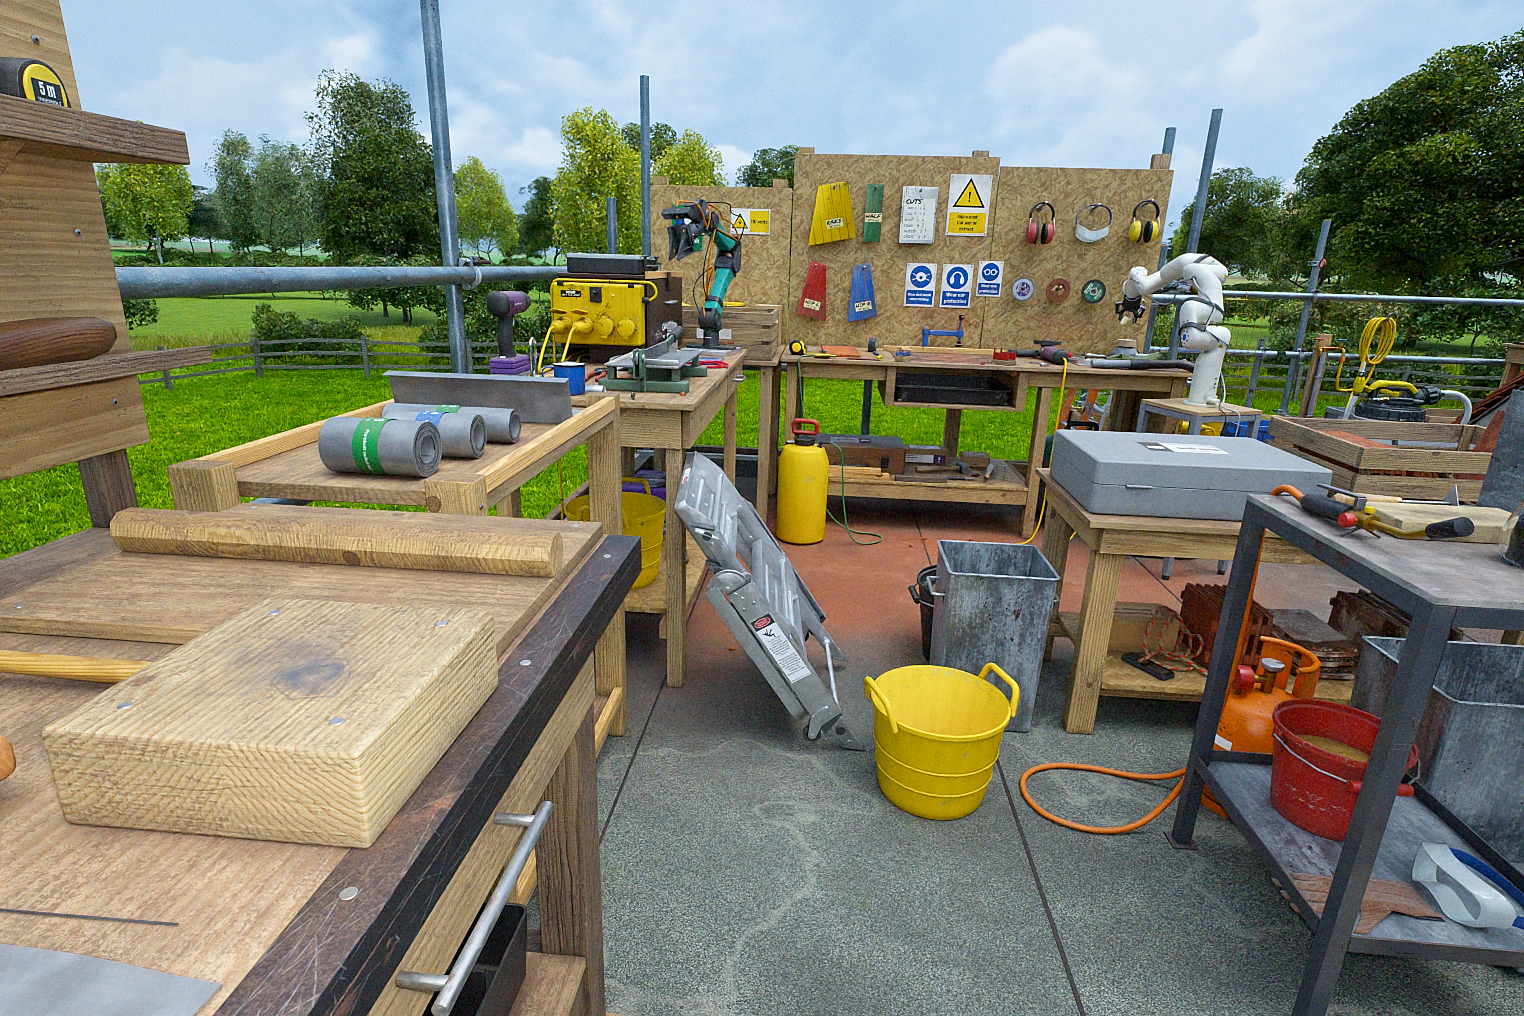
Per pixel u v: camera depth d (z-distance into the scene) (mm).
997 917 1532
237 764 466
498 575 851
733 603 1850
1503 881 1355
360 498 1154
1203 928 1518
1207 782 1617
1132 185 3754
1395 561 1178
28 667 634
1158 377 3444
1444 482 1886
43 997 377
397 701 511
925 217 3847
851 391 24048
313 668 548
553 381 1561
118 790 480
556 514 3252
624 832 1726
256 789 470
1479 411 3989
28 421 877
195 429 16685
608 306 2629
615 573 916
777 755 2013
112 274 970
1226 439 2236
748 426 18496
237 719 486
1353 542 1258
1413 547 1243
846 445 3791
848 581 3141
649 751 2012
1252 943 1487
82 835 484
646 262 2751
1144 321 3931
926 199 3824
